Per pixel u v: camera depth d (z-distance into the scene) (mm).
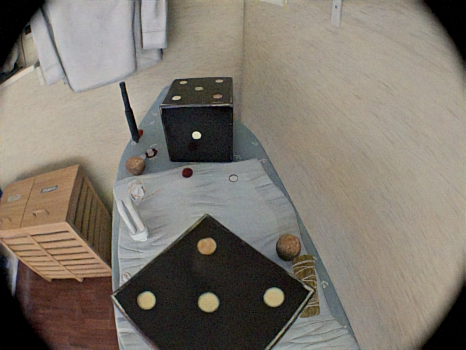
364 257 389
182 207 449
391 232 312
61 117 818
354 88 347
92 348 784
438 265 203
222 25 785
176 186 486
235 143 591
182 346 154
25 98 665
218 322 173
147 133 625
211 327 170
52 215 705
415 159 248
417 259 248
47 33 418
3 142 726
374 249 358
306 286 196
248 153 565
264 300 188
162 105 432
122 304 177
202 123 462
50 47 457
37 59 554
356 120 365
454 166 178
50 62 493
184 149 510
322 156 504
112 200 1271
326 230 533
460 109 153
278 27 546
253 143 591
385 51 249
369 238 372
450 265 179
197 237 237
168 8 675
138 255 369
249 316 178
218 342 159
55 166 973
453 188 183
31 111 721
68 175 864
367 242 379
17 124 718
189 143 499
